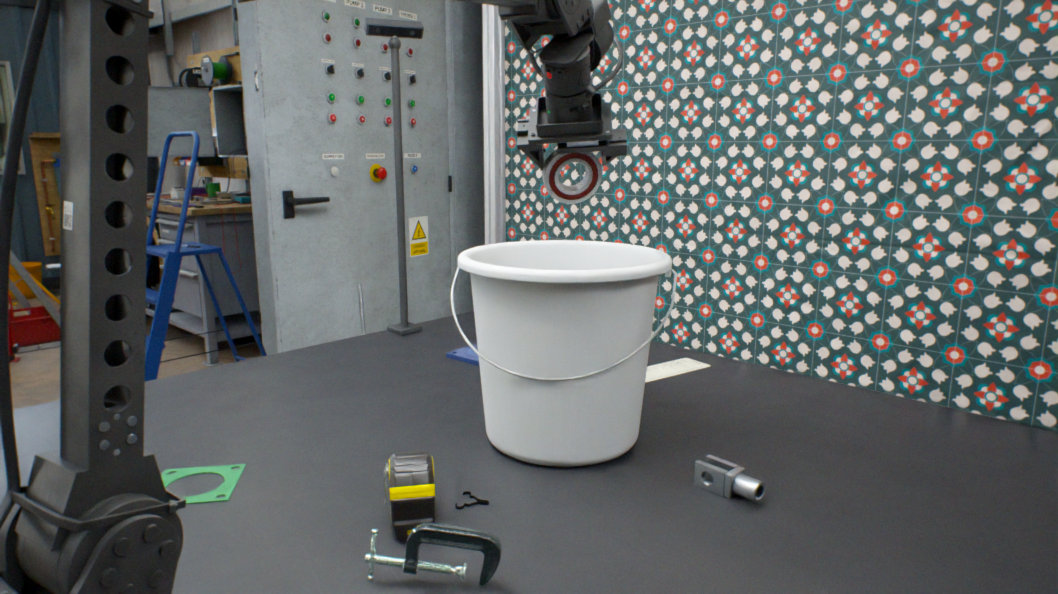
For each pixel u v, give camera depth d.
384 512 0.844
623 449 0.982
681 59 1.443
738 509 0.853
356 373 1.362
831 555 0.758
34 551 0.413
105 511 0.410
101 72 0.394
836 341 1.307
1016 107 1.069
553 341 0.902
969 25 1.095
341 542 0.780
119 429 0.424
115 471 0.425
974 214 1.126
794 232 1.332
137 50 0.409
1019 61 1.059
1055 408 1.090
